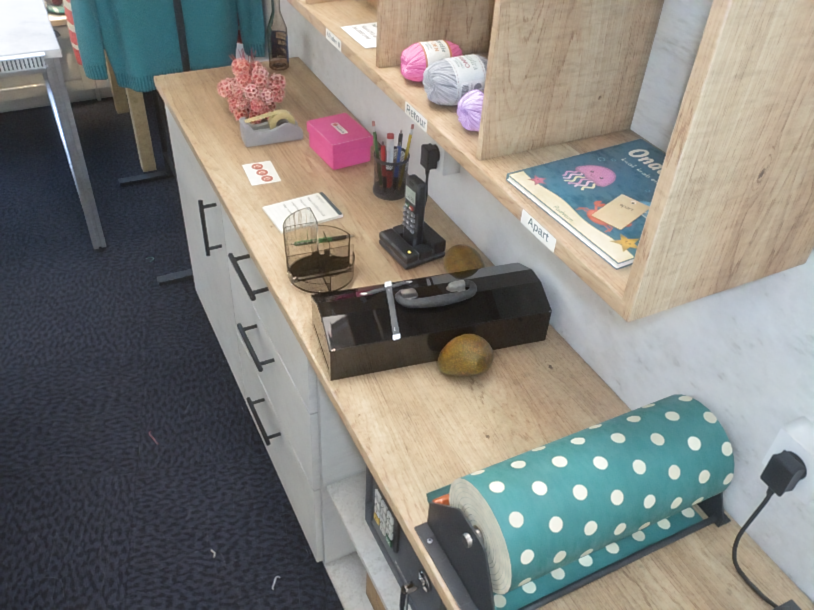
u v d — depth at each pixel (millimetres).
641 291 761
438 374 1302
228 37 2501
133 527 2056
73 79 3876
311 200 1695
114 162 3532
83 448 2251
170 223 3173
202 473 2204
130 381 2469
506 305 1328
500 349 1359
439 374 1302
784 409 973
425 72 1088
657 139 1043
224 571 1970
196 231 2310
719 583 1023
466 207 1609
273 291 1465
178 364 2540
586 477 936
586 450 966
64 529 2040
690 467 983
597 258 835
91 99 4016
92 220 2908
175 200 3311
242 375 2214
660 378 1179
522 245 1445
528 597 990
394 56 1206
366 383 1277
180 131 2098
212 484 2176
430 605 1360
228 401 2424
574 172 960
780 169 742
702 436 1002
